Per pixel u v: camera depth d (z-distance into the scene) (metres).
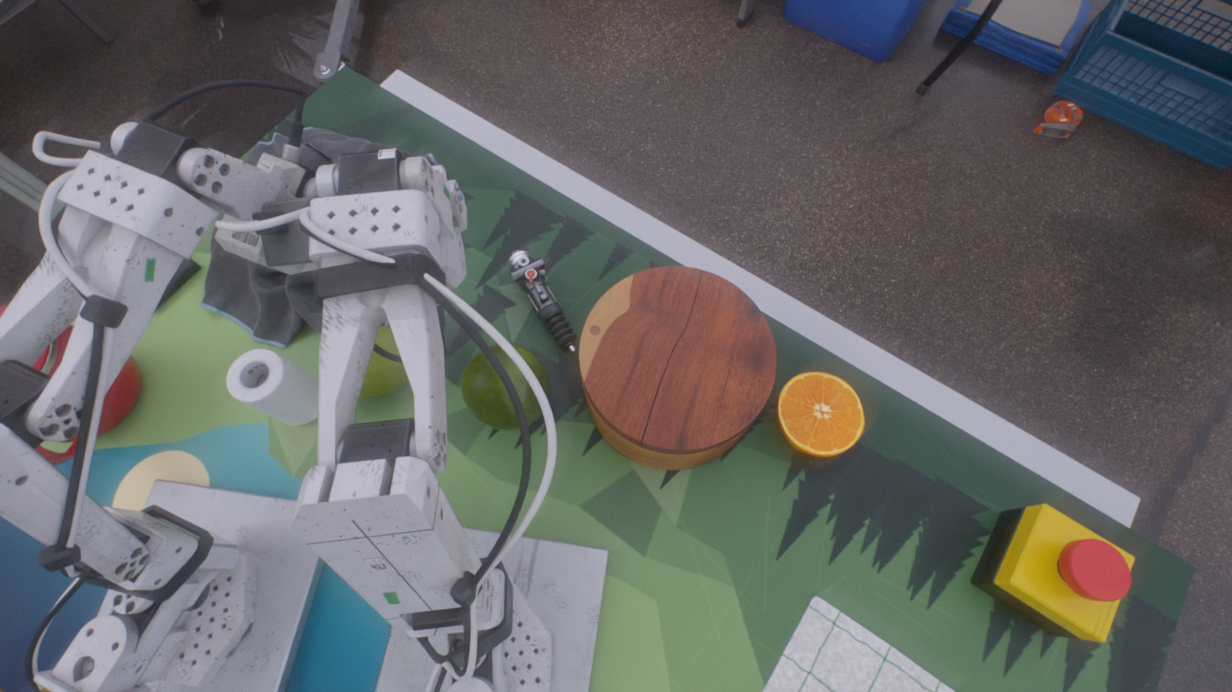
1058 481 0.498
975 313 1.458
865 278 1.495
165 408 0.523
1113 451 1.332
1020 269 1.501
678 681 0.443
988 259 1.512
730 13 1.832
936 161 1.624
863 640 0.447
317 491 0.234
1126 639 0.451
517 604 0.435
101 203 0.278
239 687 0.430
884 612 0.459
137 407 0.523
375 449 0.256
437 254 0.293
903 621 0.457
